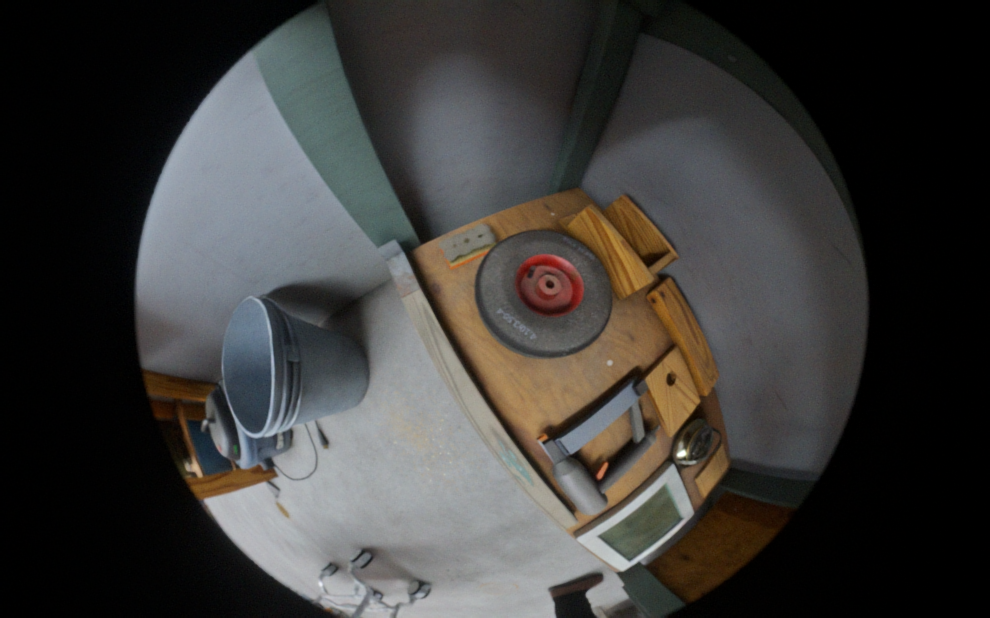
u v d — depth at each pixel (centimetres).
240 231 15.9
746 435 24.1
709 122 13.2
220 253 13.7
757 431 19.9
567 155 40.4
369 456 44.8
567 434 30.8
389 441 47.4
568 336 31.7
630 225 41.8
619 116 29.2
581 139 35.4
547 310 36.4
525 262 36.3
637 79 17.6
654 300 41.4
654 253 39.4
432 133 28.3
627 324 41.4
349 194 23.4
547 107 31.3
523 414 35.1
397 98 18.2
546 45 14.8
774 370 17.6
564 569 28.1
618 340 40.2
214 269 13.7
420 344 57.6
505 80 22.1
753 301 22.7
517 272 35.6
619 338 40.3
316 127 11.2
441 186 42.2
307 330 33.2
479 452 48.5
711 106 10.2
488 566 30.0
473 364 37.7
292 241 28.2
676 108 16.8
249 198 13.7
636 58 12.8
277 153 12.6
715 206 23.8
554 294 35.0
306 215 26.4
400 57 11.1
